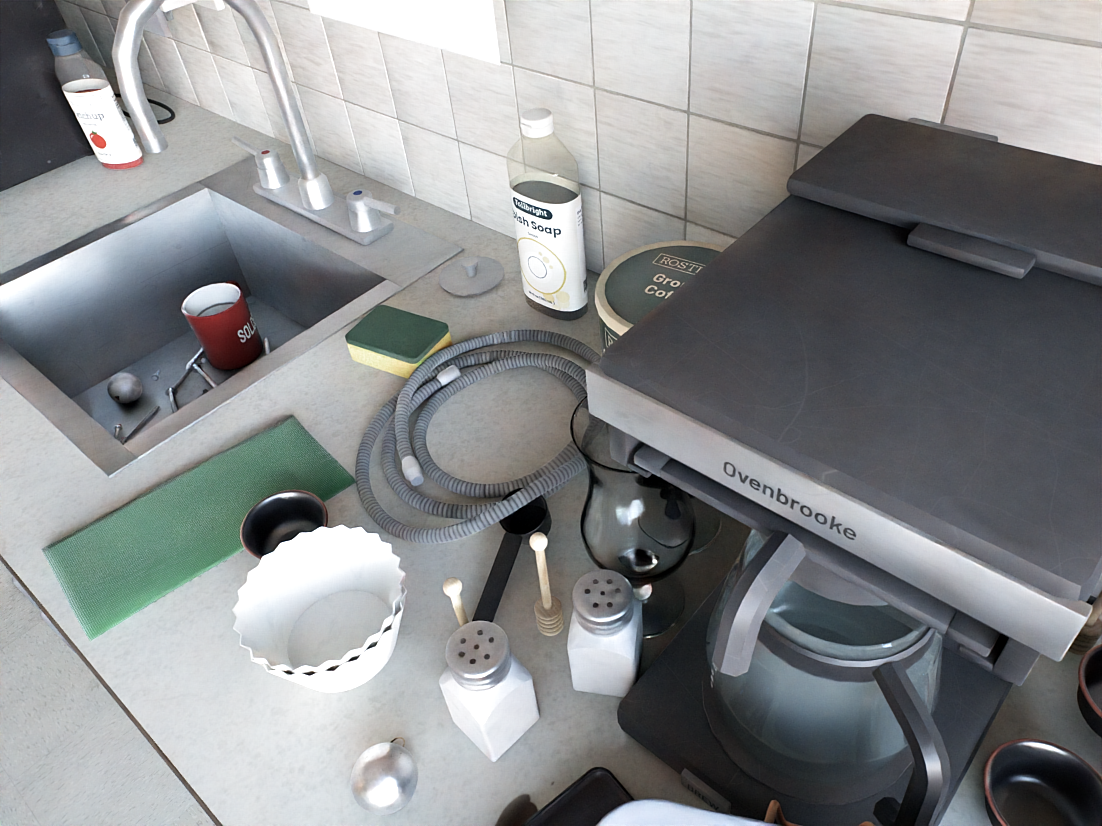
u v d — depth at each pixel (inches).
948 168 15.76
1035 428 11.44
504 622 25.18
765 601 12.61
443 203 42.95
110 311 45.87
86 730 63.07
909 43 23.21
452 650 20.38
